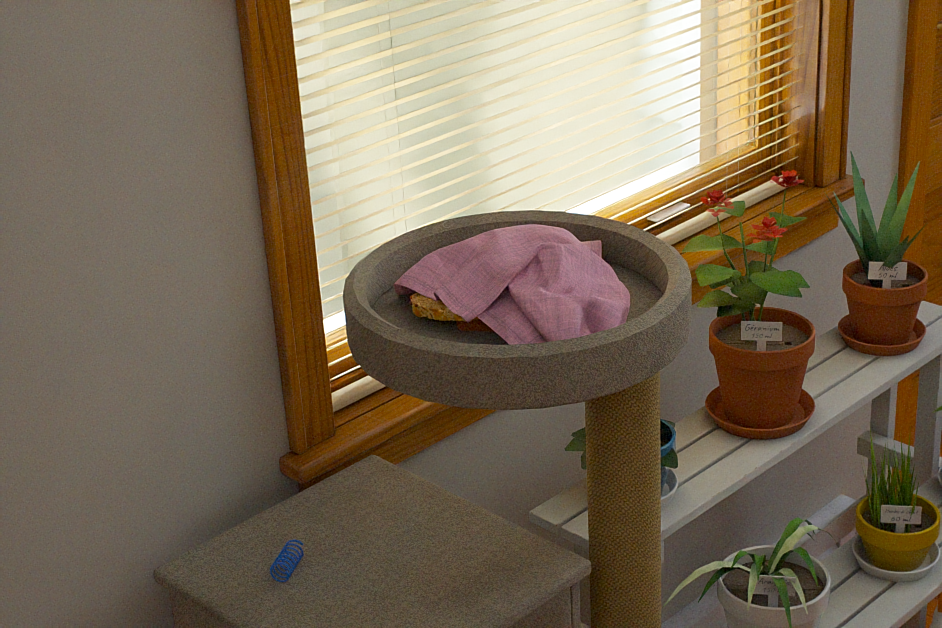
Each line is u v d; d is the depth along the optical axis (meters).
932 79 2.707
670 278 1.604
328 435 1.919
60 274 1.610
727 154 2.448
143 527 1.776
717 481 2.127
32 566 1.684
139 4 1.588
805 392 2.289
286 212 1.776
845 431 2.865
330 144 1.870
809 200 2.512
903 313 2.393
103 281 1.649
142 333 1.702
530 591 1.658
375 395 2.012
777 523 2.782
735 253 2.377
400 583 1.684
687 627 2.454
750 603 2.029
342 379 2.025
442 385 1.502
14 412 1.616
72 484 1.692
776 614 2.020
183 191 1.689
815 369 2.392
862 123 2.617
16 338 1.594
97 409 1.688
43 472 1.661
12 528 1.653
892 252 2.329
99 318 1.658
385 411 1.974
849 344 2.444
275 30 1.696
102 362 1.676
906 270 2.363
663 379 2.415
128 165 1.631
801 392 2.295
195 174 1.694
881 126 2.662
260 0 1.671
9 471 1.631
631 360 1.511
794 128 2.547
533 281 1.579
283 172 1.757
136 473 1.748
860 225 2.439
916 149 2.734
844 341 2.463
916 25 2.623
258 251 1.784
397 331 1.519
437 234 1.746
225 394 1.808
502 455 2.191
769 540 2.779
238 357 1.806
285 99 1.731
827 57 2.463
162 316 1.715
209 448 1.813
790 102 2.535
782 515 2.787
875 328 2.411
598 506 1.739
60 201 1.586
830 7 2.429
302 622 1.632
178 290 1.720
